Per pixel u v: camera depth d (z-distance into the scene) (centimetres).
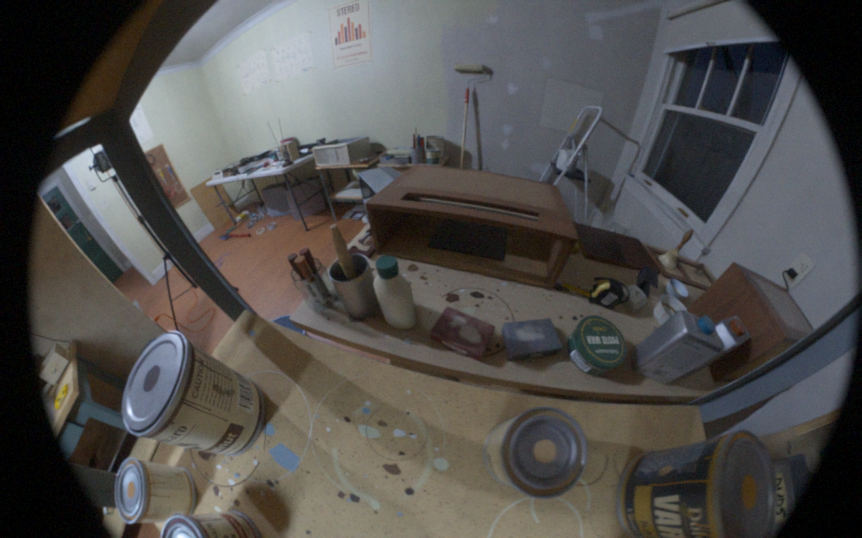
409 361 36.6
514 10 80.6
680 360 24.4
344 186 212.0
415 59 122.8
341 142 182.6
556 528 12.1
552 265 45.6
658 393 28.4
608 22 65.8
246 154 213.6
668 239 87.8
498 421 20.4
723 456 5.8
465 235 58.0
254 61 118.2
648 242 106.1
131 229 106.1
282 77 136.2
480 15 88.6
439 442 18.9
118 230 90.0
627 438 17.3
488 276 49.5
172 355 10.7
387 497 14.8
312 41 110.2
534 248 55.3
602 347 31.3
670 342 24.5
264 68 126.2
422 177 53.8
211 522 6.6
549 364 34.7
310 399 21.0
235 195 248.8
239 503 11.1
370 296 38.3
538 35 90.9
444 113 155.0
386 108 158.9
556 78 111.7
